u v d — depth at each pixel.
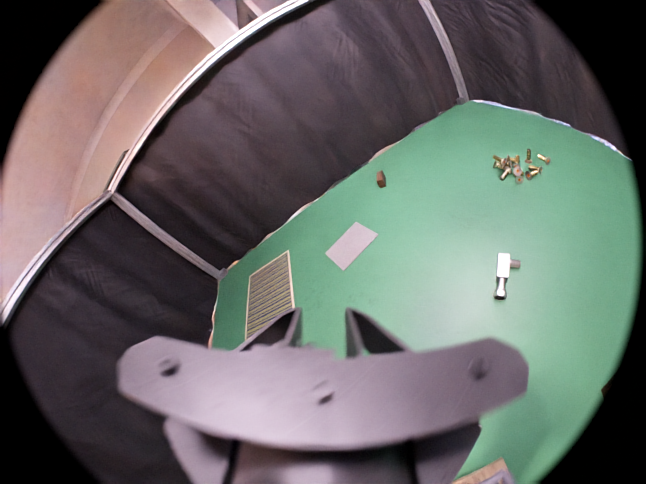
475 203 0.494
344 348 0.491
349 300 0.576
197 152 0.768
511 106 0.568
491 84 0.599
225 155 0.815
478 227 0.452
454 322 0.369
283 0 0.988
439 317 0.398
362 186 0.884
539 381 0.178
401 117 0.868
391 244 0.606
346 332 0.104
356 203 0.834
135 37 0.621
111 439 0.212
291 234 0.988
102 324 0.437
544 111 0.403
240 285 0.990
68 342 0.277
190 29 0.953
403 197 0.693
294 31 0.552
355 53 0.647
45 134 0.451
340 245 0.734
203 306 0.962
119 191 0.730
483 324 0.325
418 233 0.568
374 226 0.695
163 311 0.721
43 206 0.824
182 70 1.191
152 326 0.639
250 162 0.877
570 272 0.226
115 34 0.430
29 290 0.200
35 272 0.225
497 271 0.342
